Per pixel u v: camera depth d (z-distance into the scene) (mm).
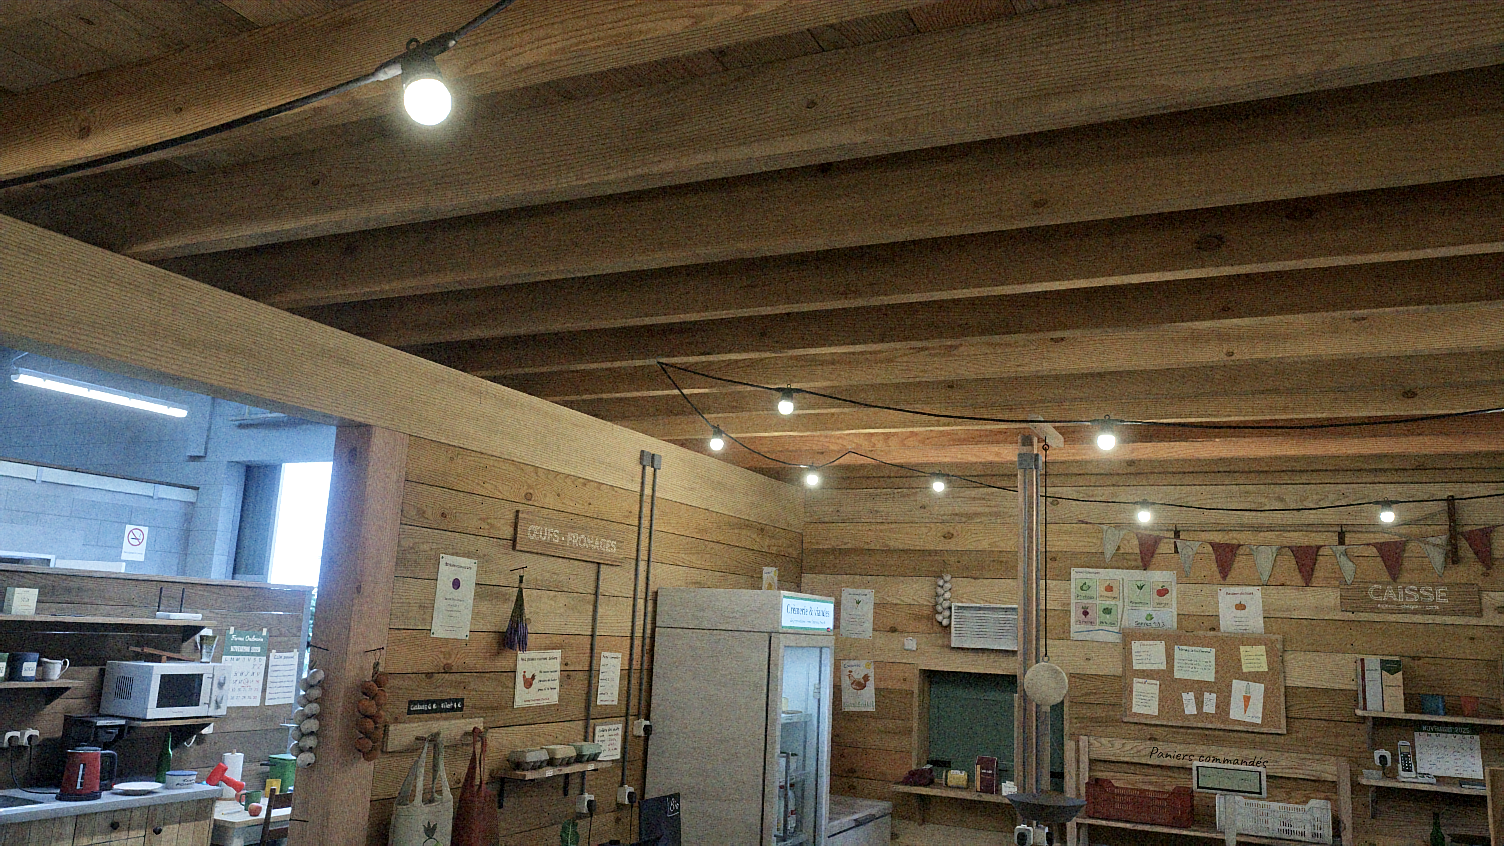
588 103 2403
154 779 5719
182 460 9861
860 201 2604
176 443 9937
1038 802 4306
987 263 2936
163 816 5313
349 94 2040
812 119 2153
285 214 2756
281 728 6654
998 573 6557
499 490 4417
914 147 2112
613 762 5076
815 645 5468
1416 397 4104
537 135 2449
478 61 1915
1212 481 6109
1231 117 2274
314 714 3610
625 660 5200
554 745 4582
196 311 3213
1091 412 4601
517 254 3023
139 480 9189
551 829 4639
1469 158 2073
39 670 5373
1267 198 2266
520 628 4364
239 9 2129
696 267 3327
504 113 2505
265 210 2790
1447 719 5282
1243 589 5976
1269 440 5155
